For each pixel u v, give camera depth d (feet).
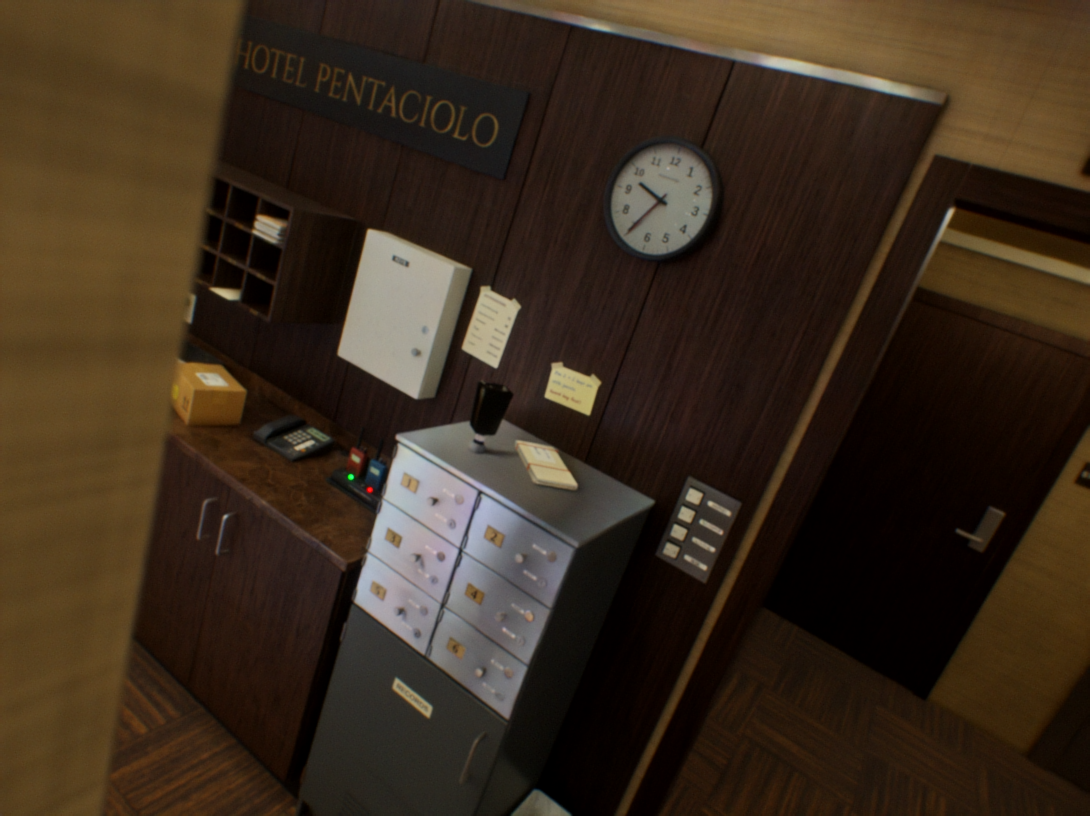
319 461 7.609
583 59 6.094
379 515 5.904
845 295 5.228
